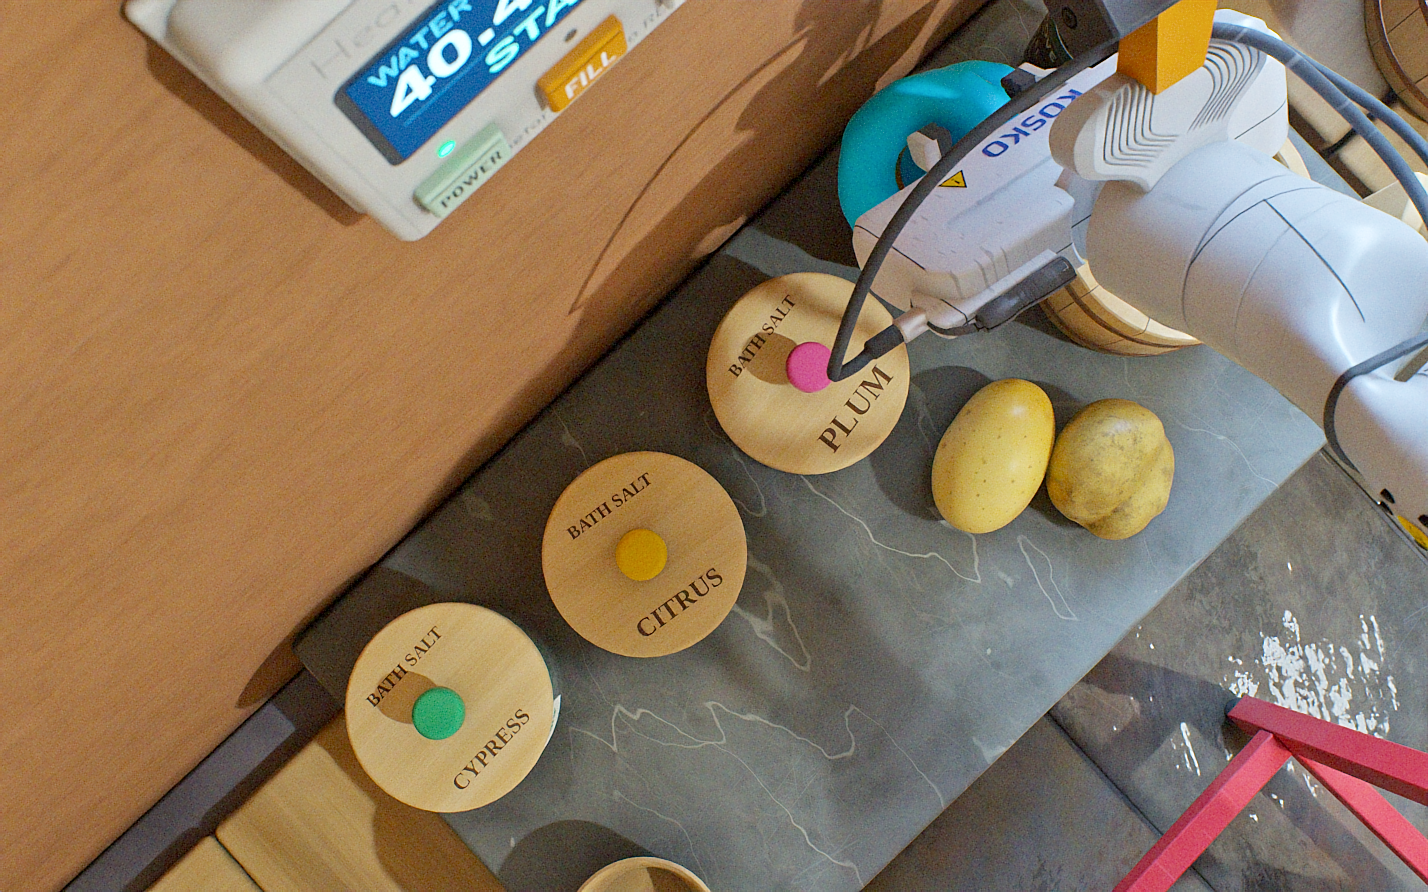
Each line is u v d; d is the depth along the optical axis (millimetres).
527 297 542
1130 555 764
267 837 849
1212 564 1383
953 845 1361
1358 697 1373
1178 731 1371
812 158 780
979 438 715
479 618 693
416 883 847
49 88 211
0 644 402
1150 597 762
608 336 748
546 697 691
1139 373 772
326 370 425
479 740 688
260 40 210
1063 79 440
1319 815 1364
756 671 758
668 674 758
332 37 219
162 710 655
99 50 212
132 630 499
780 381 703
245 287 327
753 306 706
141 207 260
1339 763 1117
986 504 715
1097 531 736
